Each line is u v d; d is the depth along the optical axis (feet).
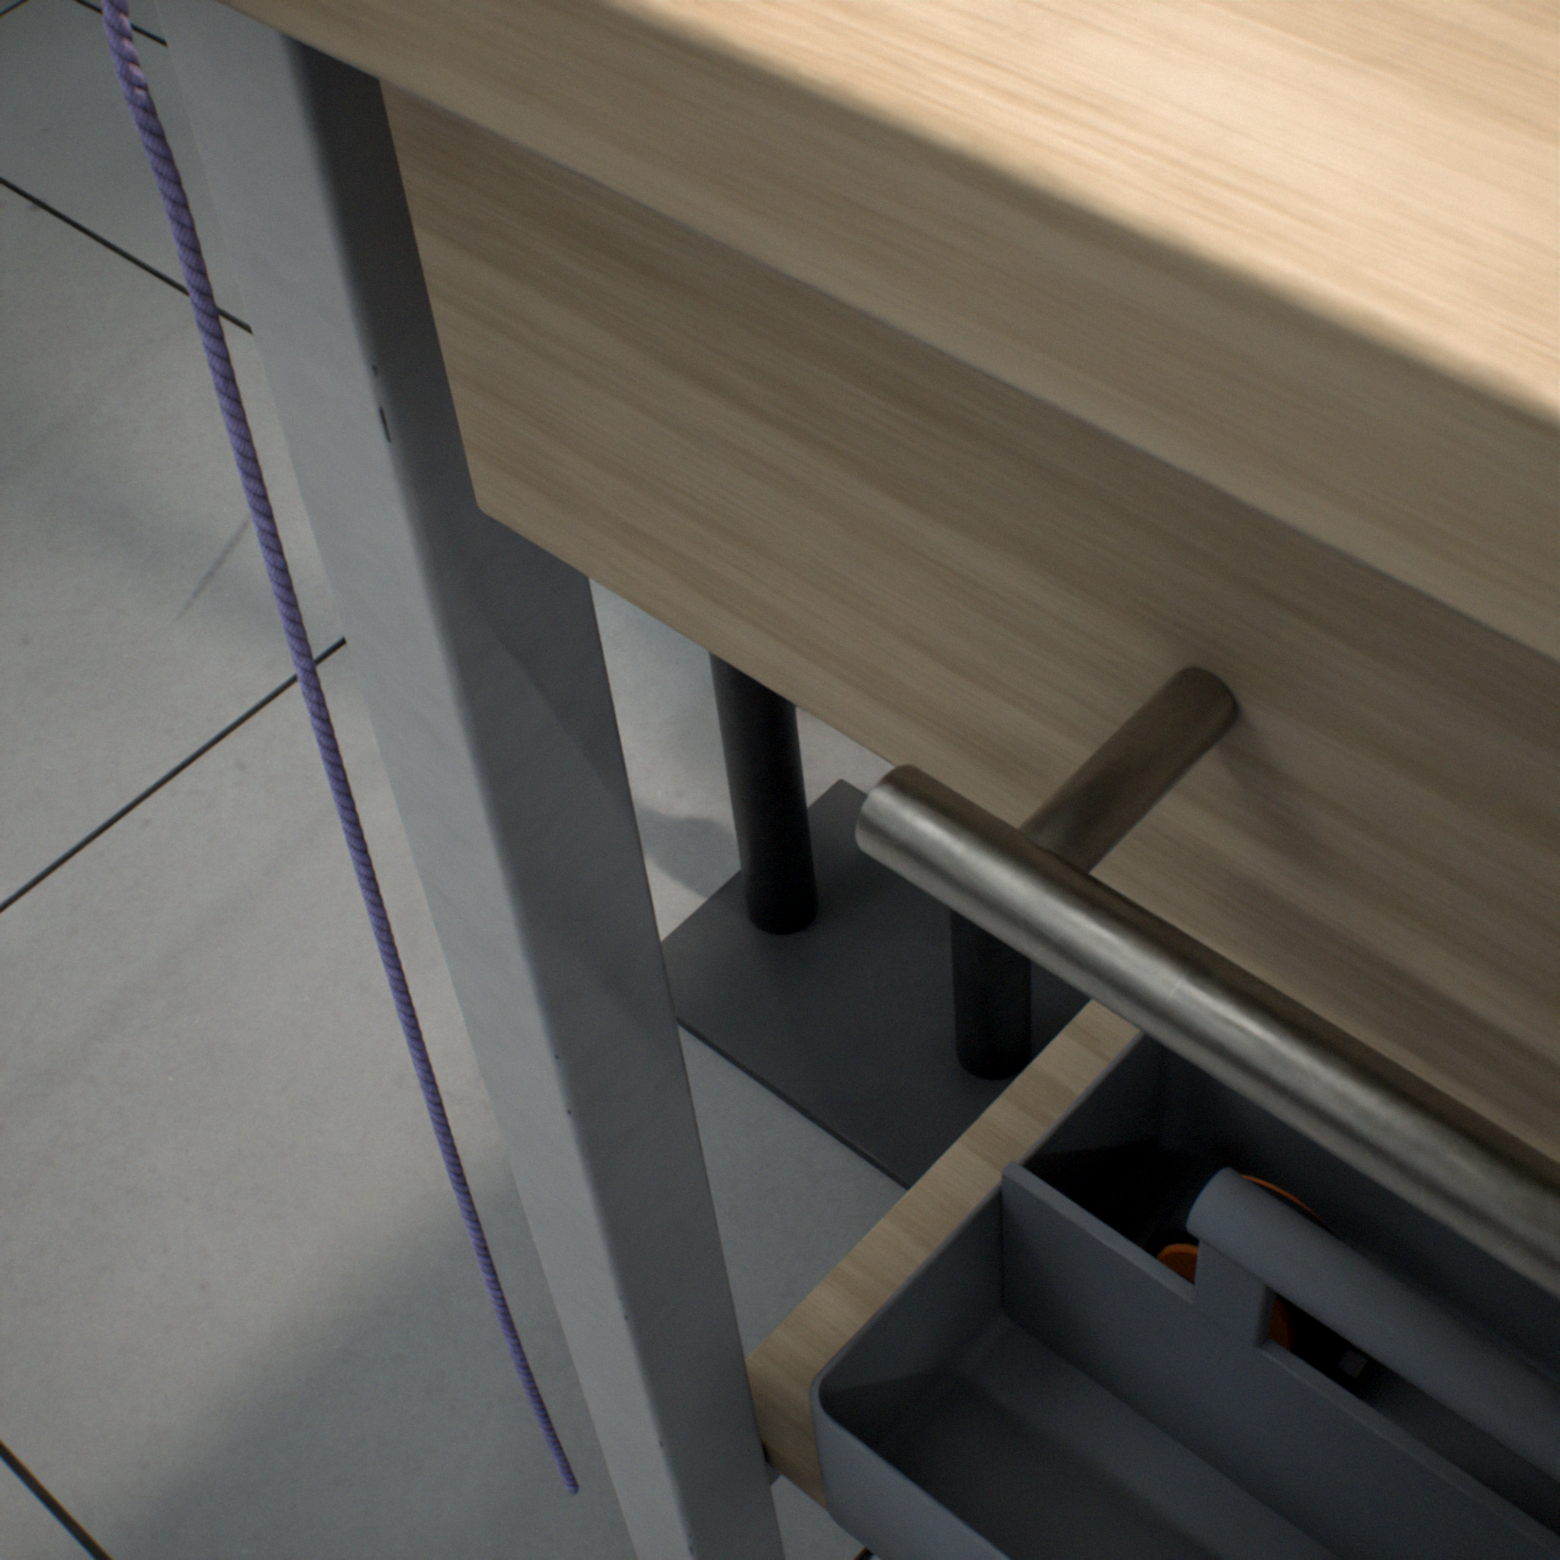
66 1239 3.774
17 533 4.917
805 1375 2.726
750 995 3.945
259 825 4.323
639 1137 2.072
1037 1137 2.909
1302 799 0.962
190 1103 3.930
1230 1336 2.365
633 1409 2.416
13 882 4.284
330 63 1.247
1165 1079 2.785
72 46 6.198
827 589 1.122
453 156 1.120
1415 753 0.895
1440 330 0.674
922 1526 2.375
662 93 0.850
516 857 1.729
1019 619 1.027
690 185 0.872
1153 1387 2.572
